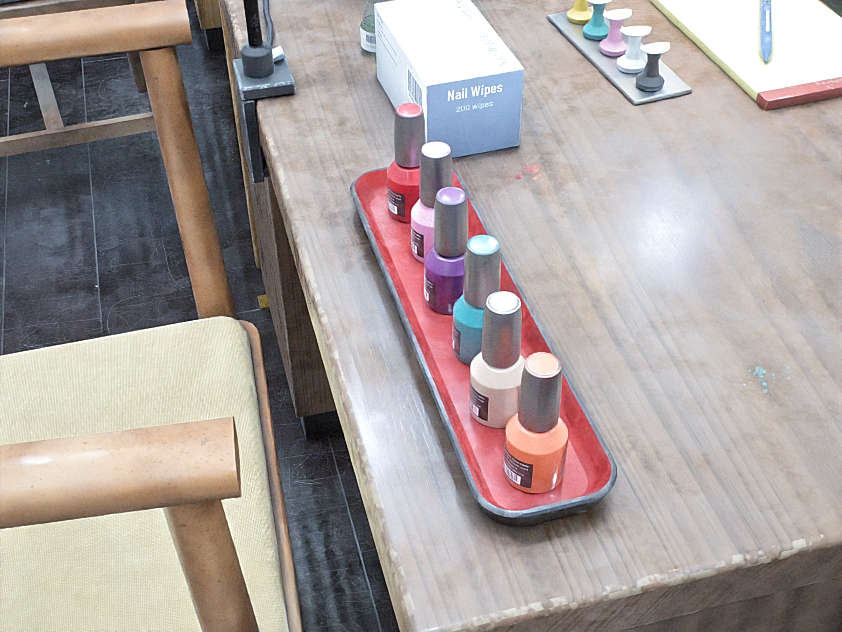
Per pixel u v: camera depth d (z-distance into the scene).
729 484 0.552
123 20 0.935
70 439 0.582
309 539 1.454
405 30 0.781
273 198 1.284
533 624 0.503
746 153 0.773
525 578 0.511
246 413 1.016
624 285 0.667
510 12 0.934
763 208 0.724
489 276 0.571
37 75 1.956
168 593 0.871
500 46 0.762
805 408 0.590
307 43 0.895
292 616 0.880
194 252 1.093
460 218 0.601
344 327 0.640
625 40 0.888
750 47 0.870
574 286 0.666
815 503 0.542
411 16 0.796
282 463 1.552
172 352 1.077
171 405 1.024
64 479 0.561
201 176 1.049
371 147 0.781
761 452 0.567
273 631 0.845
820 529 0.531
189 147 1.021
